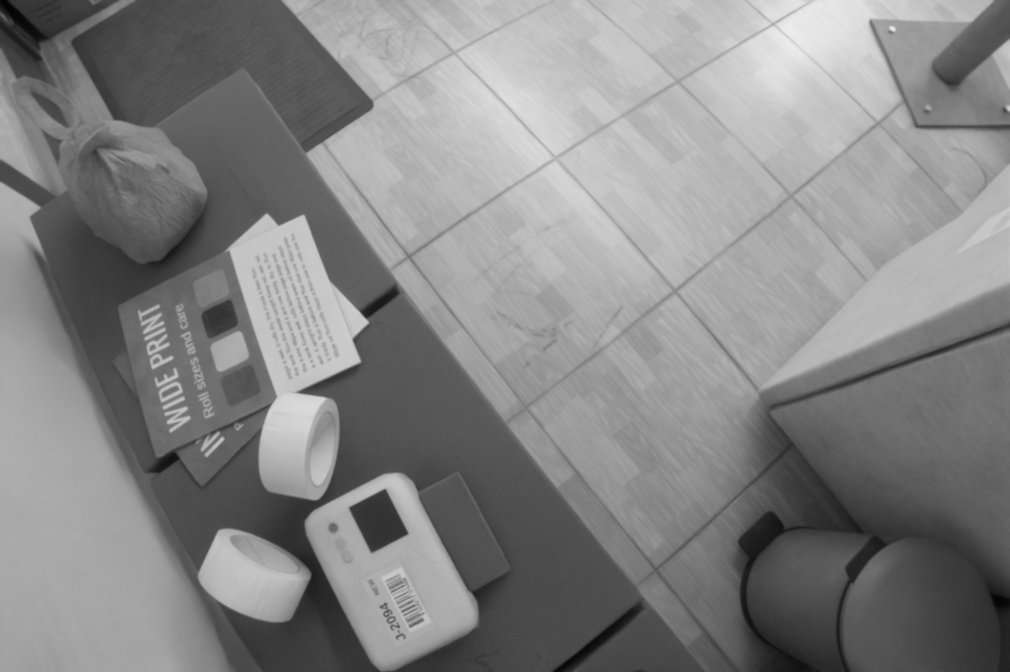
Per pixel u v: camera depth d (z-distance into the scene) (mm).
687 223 1215
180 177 626
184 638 514
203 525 584
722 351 1135
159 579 544
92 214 611
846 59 1381
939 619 634
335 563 512
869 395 765
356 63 1317
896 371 687
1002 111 1345
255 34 1339
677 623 983
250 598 473
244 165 715
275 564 561
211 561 486
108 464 594
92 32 1346
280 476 514
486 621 569
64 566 429
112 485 575
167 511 586
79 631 400
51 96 532
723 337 1144
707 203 1231
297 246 672
